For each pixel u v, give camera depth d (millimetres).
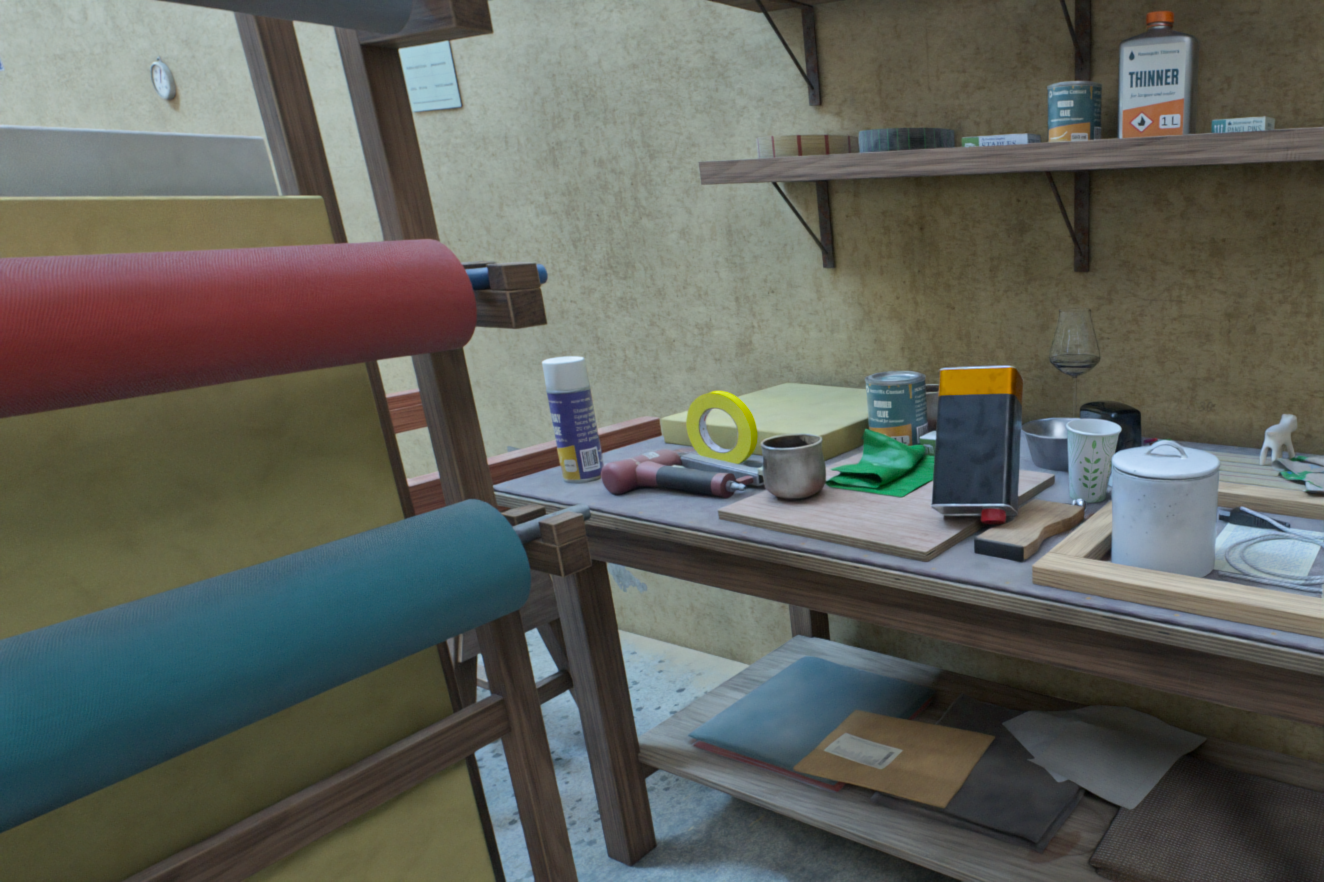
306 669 872
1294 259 1454
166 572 956
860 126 1754
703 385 2161
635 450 1643
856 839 1429
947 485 1160
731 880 1631
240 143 1043
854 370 1936
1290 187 1426
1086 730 1624
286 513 1049
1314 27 1346
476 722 1260
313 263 861
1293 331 1488
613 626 1562
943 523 1188
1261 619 910
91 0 2952
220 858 1006
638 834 1674
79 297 711
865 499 1292
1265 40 1381
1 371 674
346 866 1159
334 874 1147
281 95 1131
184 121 2903
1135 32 1466
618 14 1951
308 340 853
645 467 1389
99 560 907
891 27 1663
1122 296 1608
